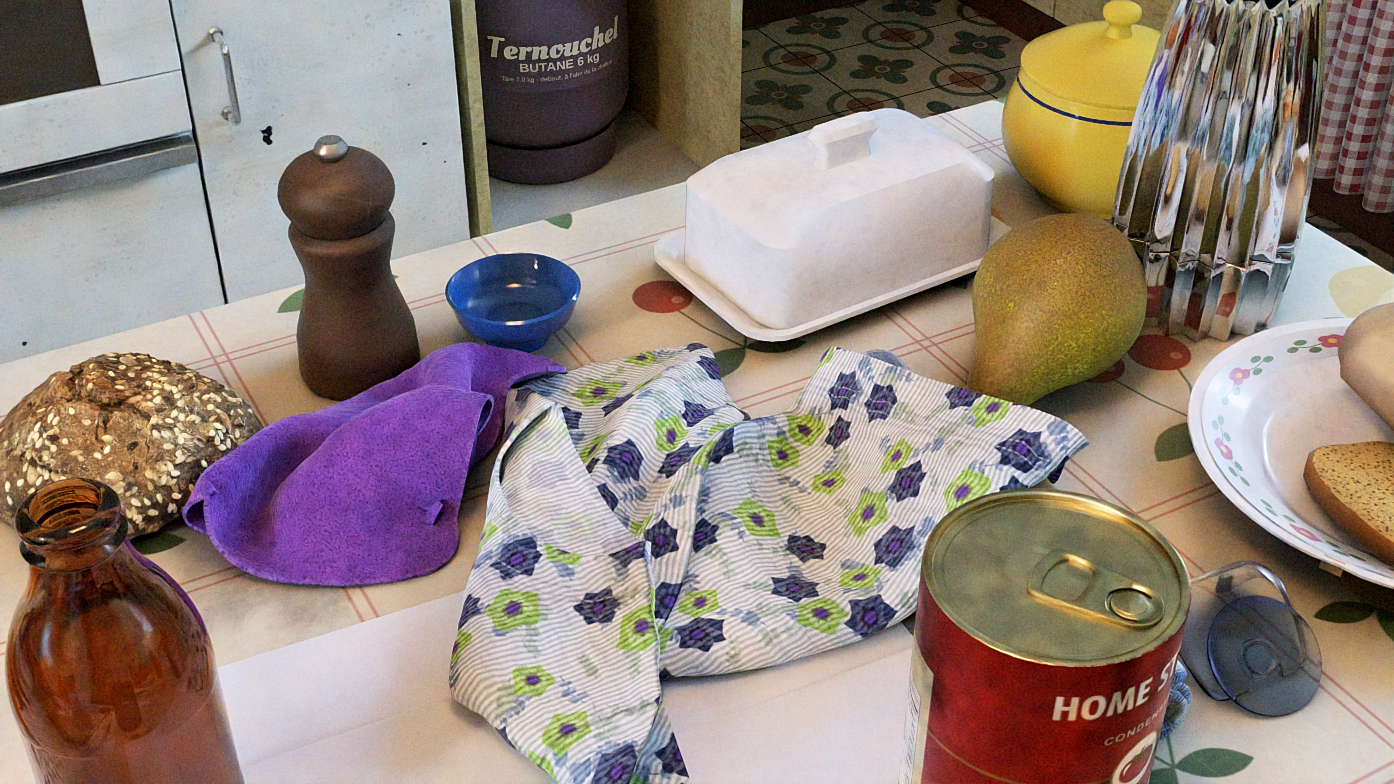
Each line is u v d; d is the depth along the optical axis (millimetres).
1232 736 609
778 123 2640
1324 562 655
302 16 1898
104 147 1845
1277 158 763
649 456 716
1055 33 901
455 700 610
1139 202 796
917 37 2904
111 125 1836
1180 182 777
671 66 2412
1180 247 786
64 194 1869
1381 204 2182
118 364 727
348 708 617
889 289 833
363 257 735
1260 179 761
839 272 807
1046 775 509
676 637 627
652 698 586
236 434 716
